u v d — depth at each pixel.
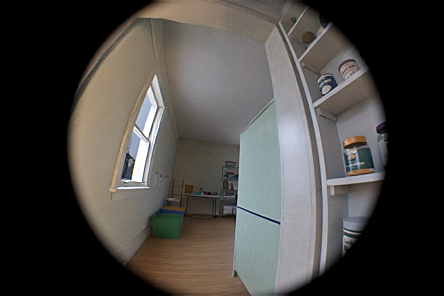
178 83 2.183
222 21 0.744
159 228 1.881
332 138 0.419
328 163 0.371
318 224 0.332
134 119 1.154
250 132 1.338
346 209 0.341
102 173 0.749
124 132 1.028
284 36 0.684
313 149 0.416
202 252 1.586
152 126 1.991
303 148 0.452
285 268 0.380
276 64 0.705
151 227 2.009
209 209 4.325
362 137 0.285
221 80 2.102
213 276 1.054
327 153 0.383
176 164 4.493
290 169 0.505
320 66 0.521
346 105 0.386
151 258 1.186
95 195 0.662
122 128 0.982
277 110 0.660
